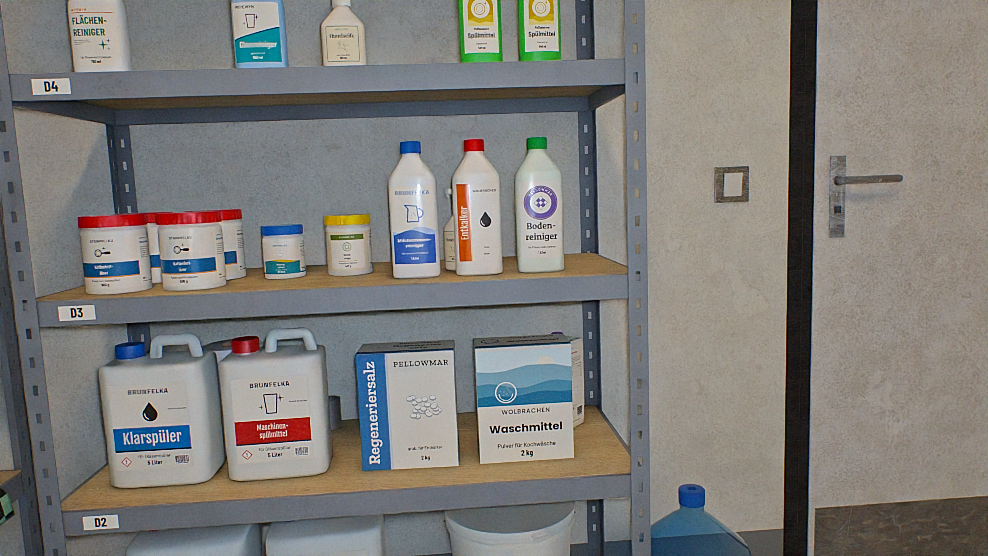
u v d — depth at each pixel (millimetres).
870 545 1897
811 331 1813
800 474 1853
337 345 1723
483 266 1349
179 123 1618
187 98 1458
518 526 1457
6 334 1427
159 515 1283
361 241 1432
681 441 1821
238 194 1662
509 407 1410
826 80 1735
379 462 1406
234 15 1267
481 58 1298
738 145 1738
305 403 1364
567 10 1667
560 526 1468
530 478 1341
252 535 1498
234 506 1292
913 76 1750
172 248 1279
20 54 1588
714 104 1721
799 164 1751
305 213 1679
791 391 1822
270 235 1402
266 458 1368
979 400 1870
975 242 1815
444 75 1226
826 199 1771
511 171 1704
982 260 1823
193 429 1353
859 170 1769
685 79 1708
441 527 1800
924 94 1758
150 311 1238
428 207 1329
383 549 1519
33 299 1217
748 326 1797
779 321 1801
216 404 1430
